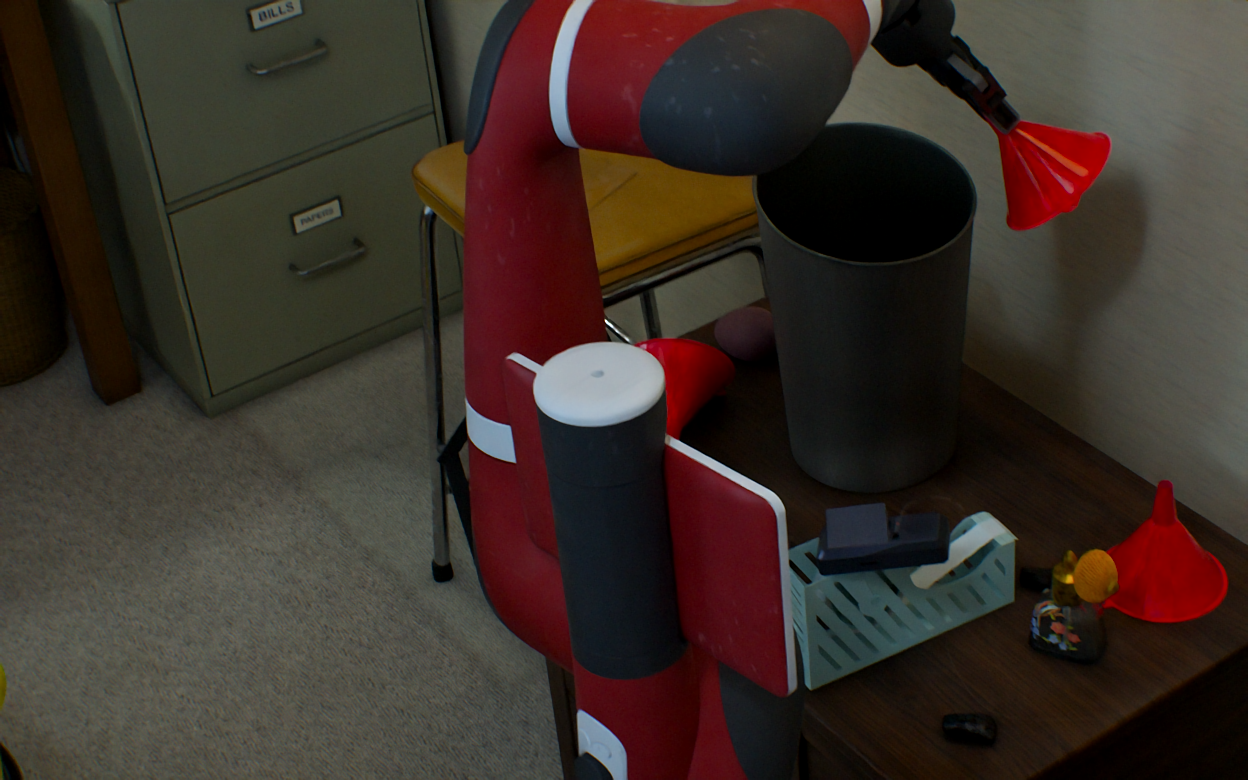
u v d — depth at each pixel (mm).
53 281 3502
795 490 2193
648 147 1433
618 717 1475
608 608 1423
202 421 3366
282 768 2733
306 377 3440
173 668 2904
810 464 2194
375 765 2723
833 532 1892
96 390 3437
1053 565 2067
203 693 2859
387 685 2841
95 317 3340
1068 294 2297
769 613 1379
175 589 3039
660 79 1404
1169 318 2175
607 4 1442
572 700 2502
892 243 2226
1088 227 2226
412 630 2926
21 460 3323
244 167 3209
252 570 3059
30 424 3399
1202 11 1970
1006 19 2207
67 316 3650
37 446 3349
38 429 3386
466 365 1594
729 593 1398
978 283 2426
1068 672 1947
